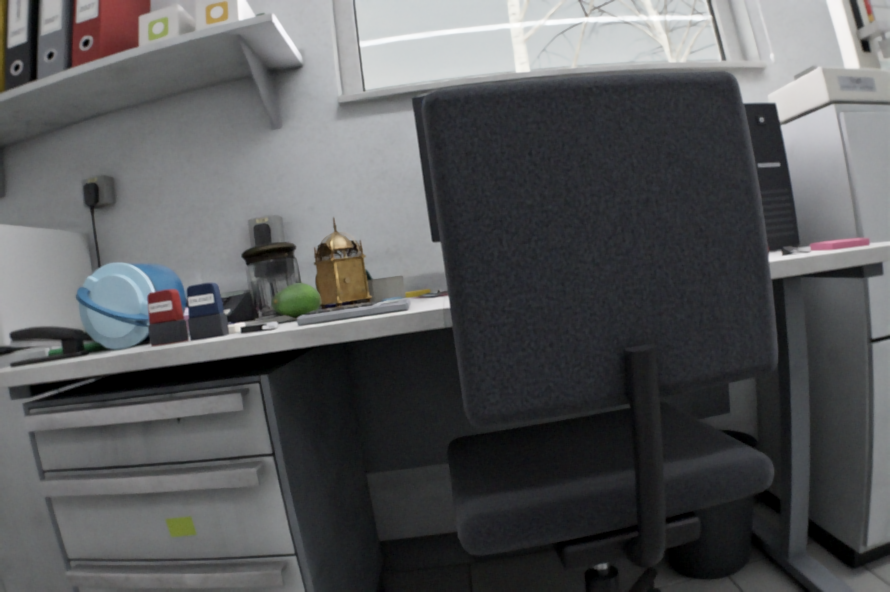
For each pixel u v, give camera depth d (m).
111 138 1.422
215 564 0.764
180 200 1.437
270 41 1.229
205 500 0.761
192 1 1.408
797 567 1.075
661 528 0.635
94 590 0.764
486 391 0.634
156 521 0.761
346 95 1.407
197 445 0.757
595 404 0.646
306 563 0.772
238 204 1.443
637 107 0.631
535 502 0.738
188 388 0.755
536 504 0.733
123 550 0.762
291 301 0.905
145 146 1.426
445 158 0.622
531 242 0.630
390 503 1.493
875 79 0.977
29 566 1.031
